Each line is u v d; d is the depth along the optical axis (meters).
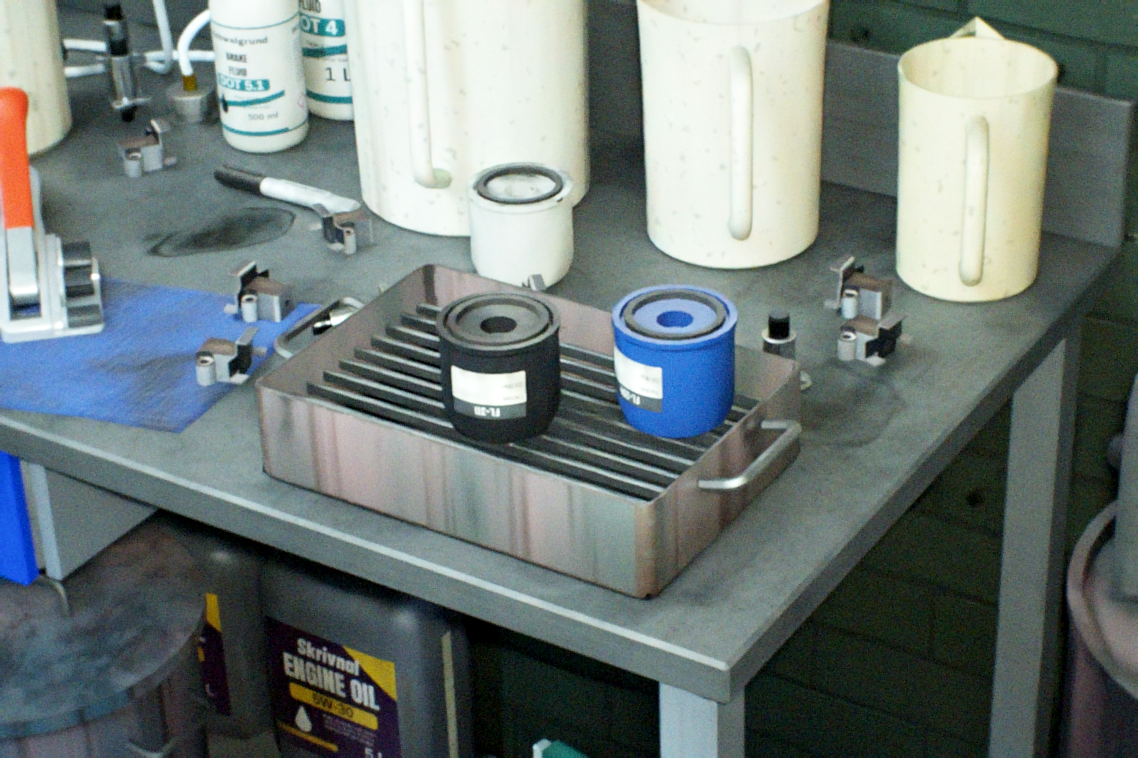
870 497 1.614
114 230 1.983
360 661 2.388
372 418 1.629
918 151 1.794
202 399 1.747
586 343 1.718
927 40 1.937
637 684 2.427
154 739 2.139
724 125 1.829
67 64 2.281
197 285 1.898
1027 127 1.769
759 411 1.583
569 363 1.686
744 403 1.642
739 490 1.586
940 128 1.770
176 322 1.846
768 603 1.516
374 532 1.596
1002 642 2.067
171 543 2.258
